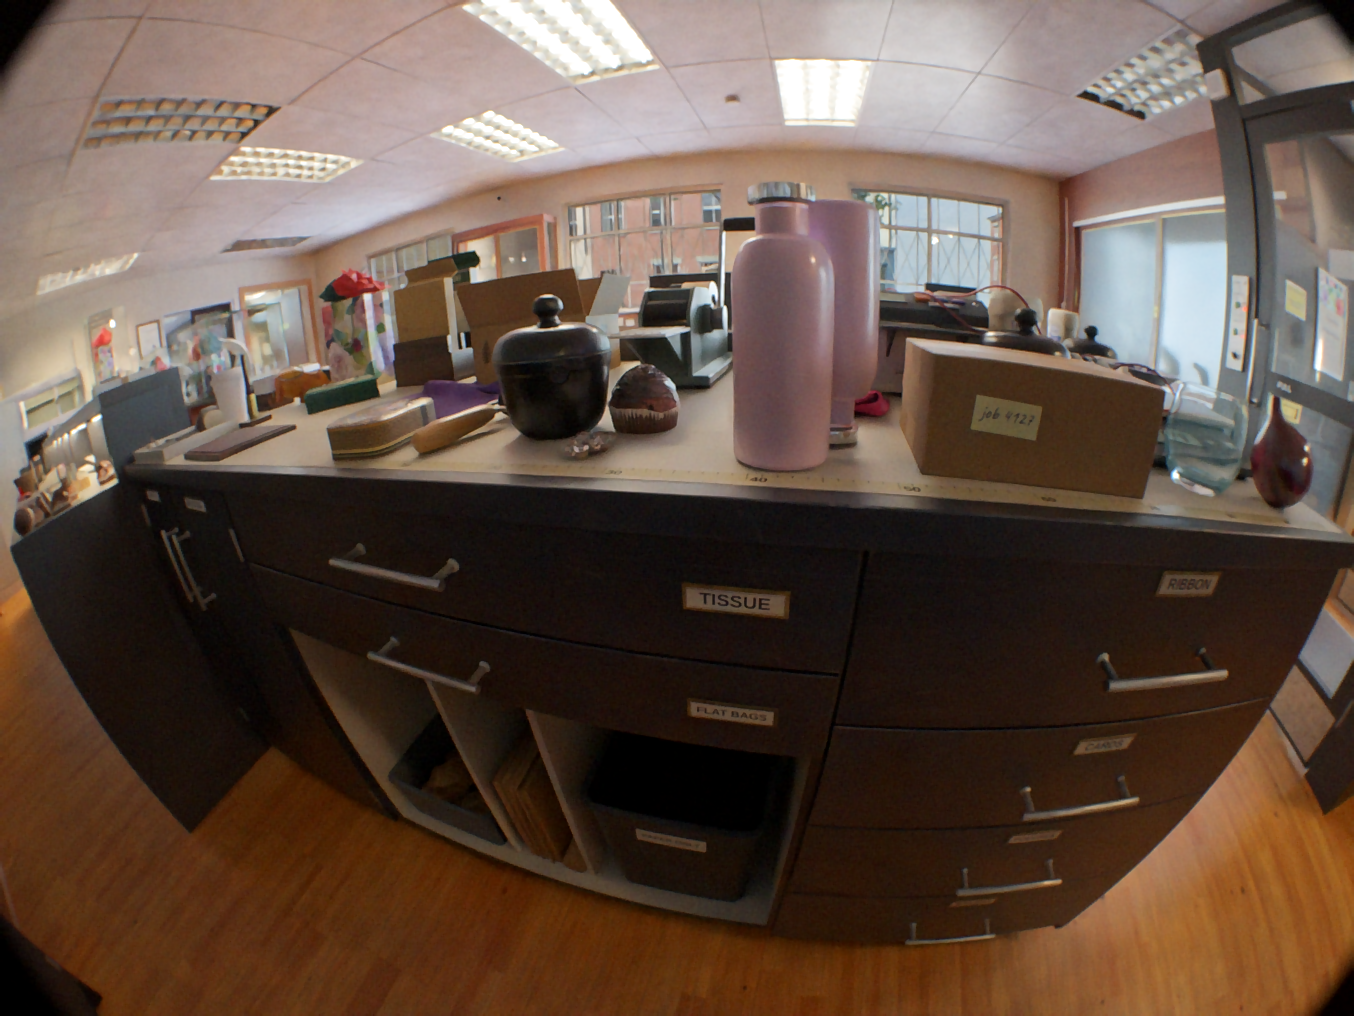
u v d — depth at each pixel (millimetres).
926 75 1851
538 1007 524
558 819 733
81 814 432
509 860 733
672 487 305
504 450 400
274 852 689
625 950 651
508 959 609
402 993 488
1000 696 318
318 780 924
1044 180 3095
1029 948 512
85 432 946
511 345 375
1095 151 2113
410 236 4757
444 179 3612
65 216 801
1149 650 269
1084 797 344
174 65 568
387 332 1007
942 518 260
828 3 1316
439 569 397
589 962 623
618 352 877
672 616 354
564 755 605
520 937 657
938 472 309
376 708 762
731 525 294
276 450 489
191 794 669
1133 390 237
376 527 399
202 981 290
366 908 642
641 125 3004
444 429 410
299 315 5310
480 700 669
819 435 316
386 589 432
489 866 800
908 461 340
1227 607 233
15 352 1184
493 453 394
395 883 717
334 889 659
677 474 326
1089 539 239
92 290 2022
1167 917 411
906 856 430
